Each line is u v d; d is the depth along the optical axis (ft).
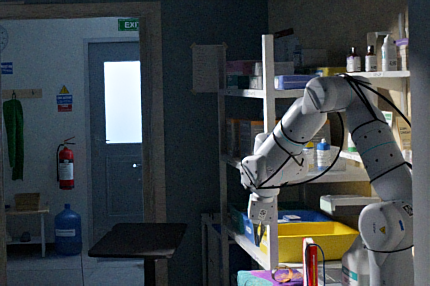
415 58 5.183
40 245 25.408
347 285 7.802
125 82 25.582
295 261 10.330
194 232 15.984
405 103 9.512
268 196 8.474
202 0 15.974
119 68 25.574
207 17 15.979
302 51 11.558
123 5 15.867
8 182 25.405
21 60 25.406
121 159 25.594
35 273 22.379
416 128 5.197
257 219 8.571
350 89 7.027
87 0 15.894
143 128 16.380
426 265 5.094
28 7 15.801
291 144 7.490
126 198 25.590
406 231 6.297
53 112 25.447
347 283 7.801
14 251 25.380
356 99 7.042
